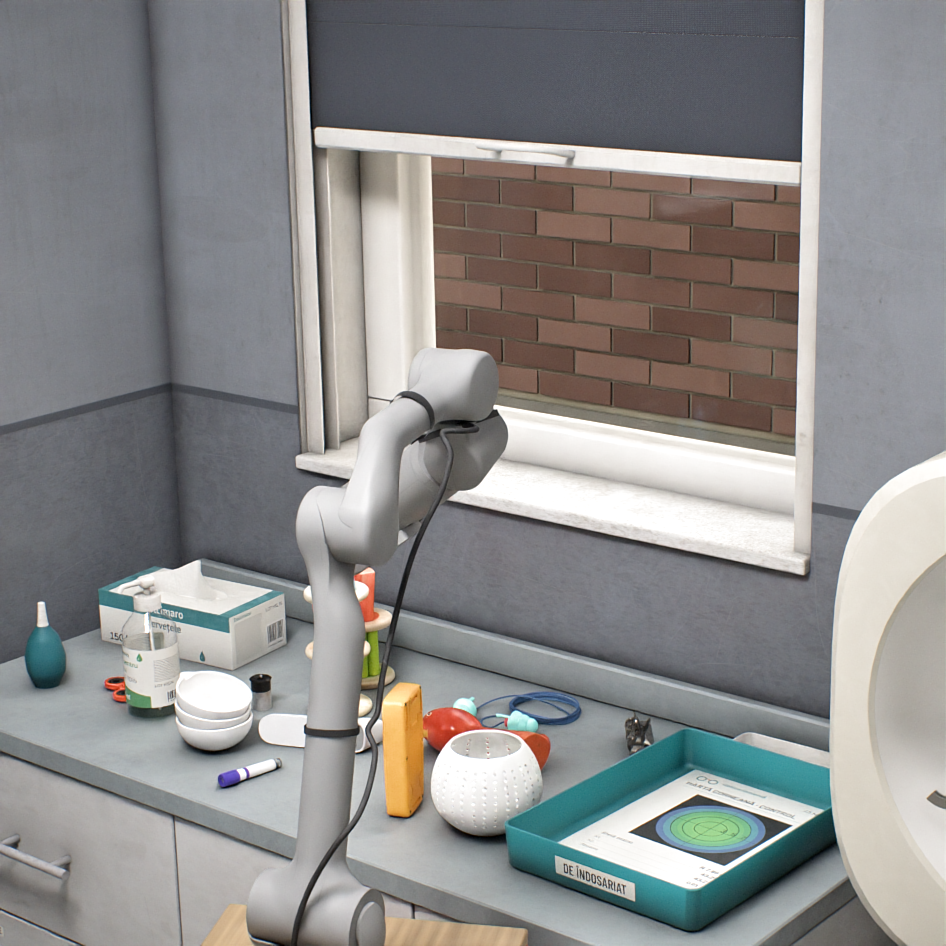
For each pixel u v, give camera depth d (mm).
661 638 2541
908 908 1876
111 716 2585
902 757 1889
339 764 1823
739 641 2468
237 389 2916
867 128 2211
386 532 1811
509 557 2667
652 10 2380
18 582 2838
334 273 2865
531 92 2512
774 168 2314
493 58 2537
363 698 2599
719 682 2500
